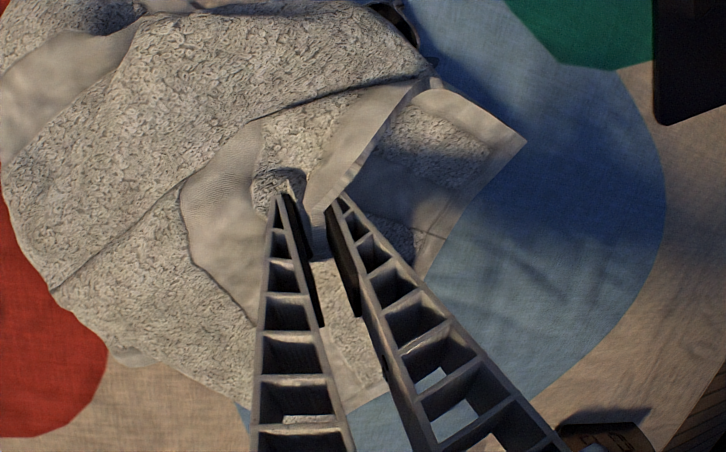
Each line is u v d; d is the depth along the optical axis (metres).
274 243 0.103
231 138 0.111
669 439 0.468
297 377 0.075
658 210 0.244
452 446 0.068
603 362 0.297
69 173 0.113
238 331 0.151
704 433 0.546
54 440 0.175
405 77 0.132
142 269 0.111
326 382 0.075
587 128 0.198
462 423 0.266
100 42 0.099
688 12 0.181
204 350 0.151
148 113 0.101
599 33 0.177
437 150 0.156
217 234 0.108
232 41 0.097
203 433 0.202
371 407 0.230
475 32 0.160
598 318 0.268
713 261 0.302
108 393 0.174
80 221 0.114
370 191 0.154
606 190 0.220
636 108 0.203
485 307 0.225
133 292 0.115
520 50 0.169
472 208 0.195
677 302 0.305
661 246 0.262
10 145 0.113
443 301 0.213
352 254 0.096
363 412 0.230
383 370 0.094
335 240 0.103
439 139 0.151
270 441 0.074
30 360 0.155
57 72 0.100
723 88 0.213
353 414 0.228
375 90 0.111
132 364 0.161
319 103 0.110
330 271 0.150
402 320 0.092
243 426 0.207
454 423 0.263
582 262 0.237
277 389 0.078
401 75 0.131
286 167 0.118
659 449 0.470
